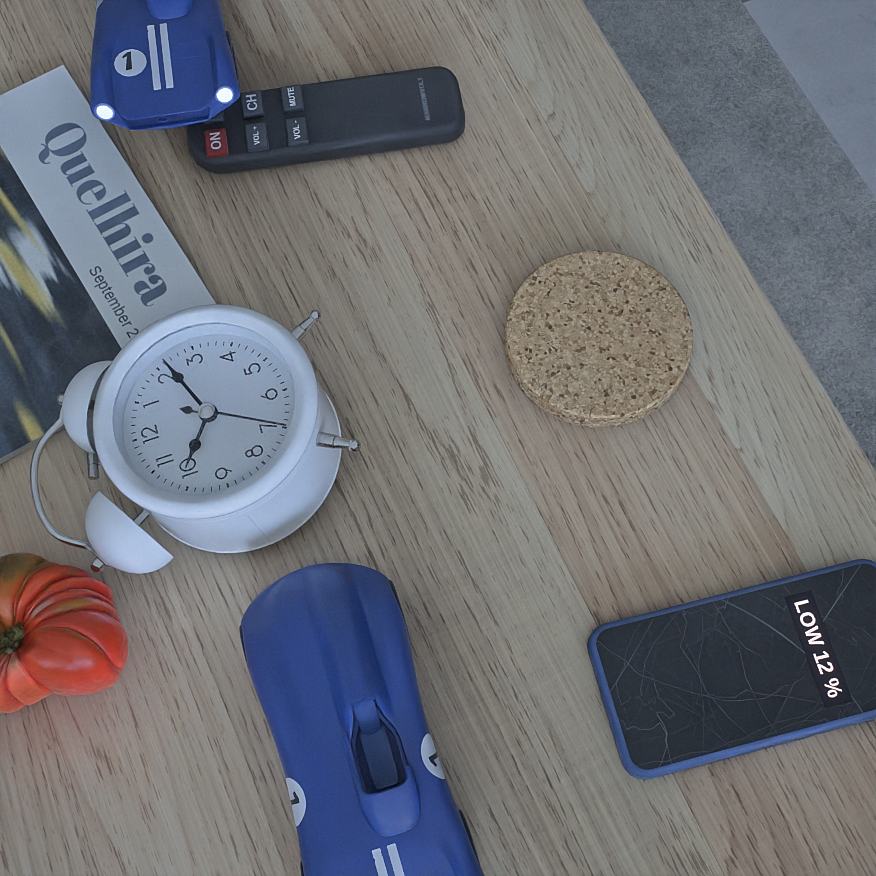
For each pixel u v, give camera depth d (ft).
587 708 2.032
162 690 2.046
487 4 2.568
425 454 2.198
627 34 4.369
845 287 3.991
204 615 2.092
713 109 4.249
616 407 2.177
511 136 2.447
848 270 4.014
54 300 2.294
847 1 4.439
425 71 2.442
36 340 2.264
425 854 1.817
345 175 2.415
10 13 2.565
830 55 4.351
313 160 2.408
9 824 1.969
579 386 2.192
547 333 2.231
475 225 2.372
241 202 2.393
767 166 4.163
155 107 2.251
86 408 2.057
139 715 2.031
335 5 2.569
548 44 2.529
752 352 2.269
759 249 4.045
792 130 4.216
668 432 2.212
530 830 1.961
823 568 2.086
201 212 2.386
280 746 1.877
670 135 4.211
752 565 2.120
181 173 2.419
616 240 2.358
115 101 2.257
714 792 1.981
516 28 2.545
